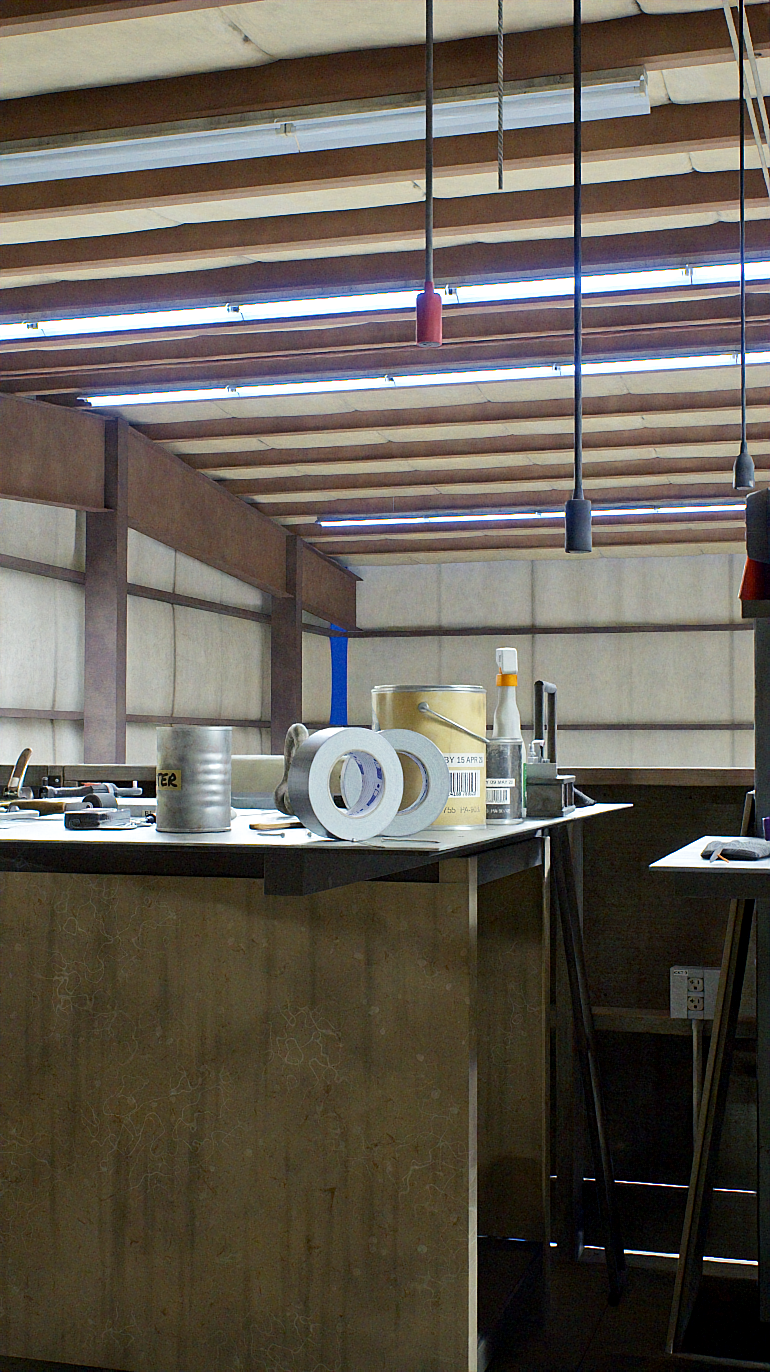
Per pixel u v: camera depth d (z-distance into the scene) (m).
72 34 4.887
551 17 4.934
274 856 1.848
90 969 2.674
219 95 5.458
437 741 2.117
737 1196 3.442
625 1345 2.976
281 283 8.500
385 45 5.187
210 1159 2.601
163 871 2.654
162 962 2.638
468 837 1.956
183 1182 2.613
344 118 5.321
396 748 1.969
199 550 15.482
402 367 11.274
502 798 2.304
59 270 7.759
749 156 6.470
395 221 7.307
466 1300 2.472
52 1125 2.684
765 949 2.891
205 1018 2.612
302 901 2.572
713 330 10.729
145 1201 2.631
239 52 5.131
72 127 5.529
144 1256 2.628
